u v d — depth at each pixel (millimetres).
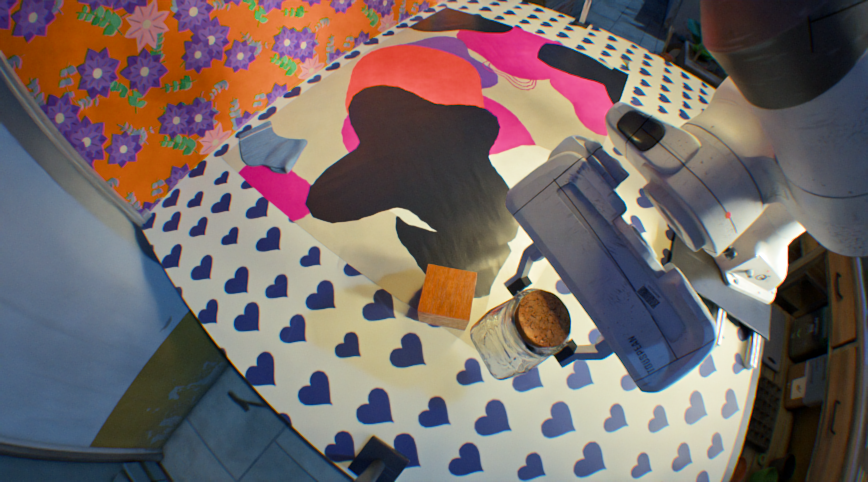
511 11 1028
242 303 445
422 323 442
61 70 237
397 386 394
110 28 286
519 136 649
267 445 1004
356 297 460
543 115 691
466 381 399
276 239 508
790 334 998
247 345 410
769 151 118
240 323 427
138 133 436
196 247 493
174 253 484
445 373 405
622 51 918
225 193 559
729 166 139
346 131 648
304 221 528
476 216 540
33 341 326
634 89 787
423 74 766
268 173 585
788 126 77
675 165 162
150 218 523
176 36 410
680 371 164
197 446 943
